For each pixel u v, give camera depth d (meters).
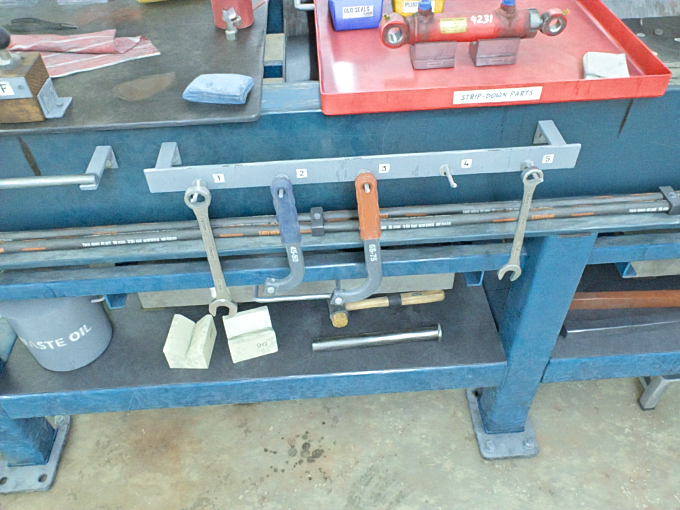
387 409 1.647
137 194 1.046
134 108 0.943
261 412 1.652
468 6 1.221
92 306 1.312
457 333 1.403
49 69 1.048
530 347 1.300
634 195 1.079
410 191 1.077
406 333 1.365
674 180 1.095
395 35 1.017
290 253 0.964
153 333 1.432
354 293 1.036
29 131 0.910
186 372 1.346
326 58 1.069
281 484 1.501
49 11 1.248
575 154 0.910
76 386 1.328
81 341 1.315
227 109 0.932
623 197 1.076
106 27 1.179
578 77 0.990
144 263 1.319
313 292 1.289
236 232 1.046
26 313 1.202
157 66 1.048
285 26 1.475
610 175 1.078
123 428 1.629
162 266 1.172
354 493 1.478
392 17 0.984
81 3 1.274
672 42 1.411
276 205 0.894
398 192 1.077
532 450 1.530
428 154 0.894
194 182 0.903
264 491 1.489
